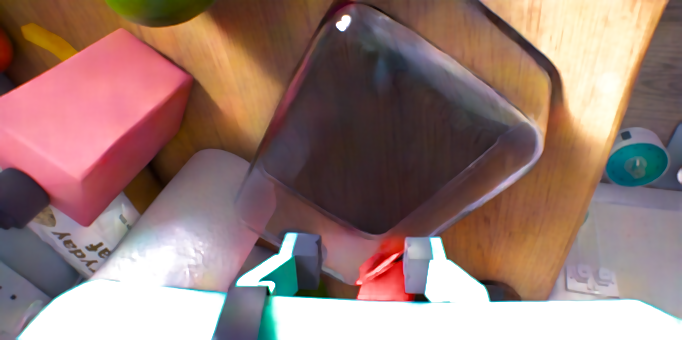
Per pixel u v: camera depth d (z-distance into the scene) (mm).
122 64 258
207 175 319
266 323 102
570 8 175
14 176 205
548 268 314
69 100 224
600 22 174
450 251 340
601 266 1015
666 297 928
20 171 208
